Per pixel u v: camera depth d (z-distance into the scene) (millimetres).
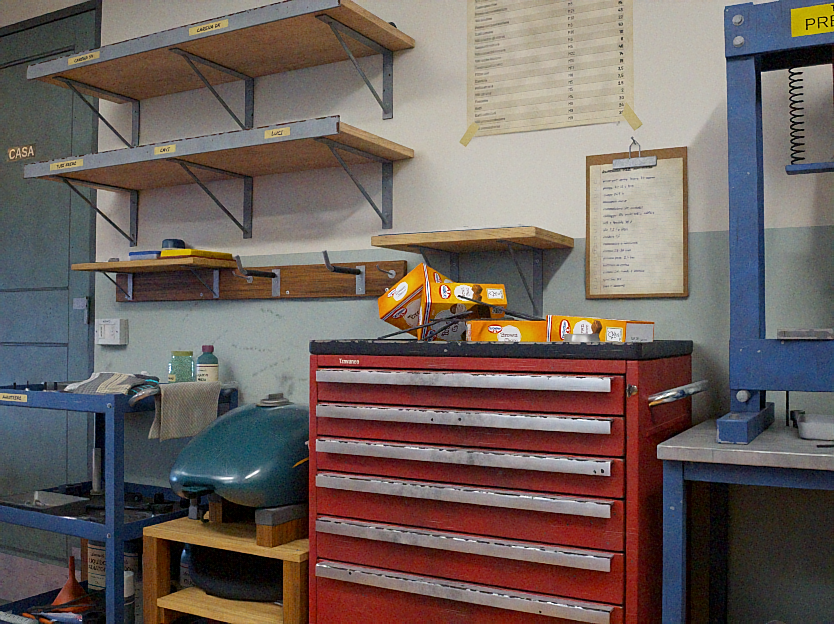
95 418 2638
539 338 1679
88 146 2771
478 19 2078
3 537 2959
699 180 1814
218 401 2329
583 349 1446
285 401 2010
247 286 2391
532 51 2007
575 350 1453
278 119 2379
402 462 1614
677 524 1350
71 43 2832
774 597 1715
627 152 1888
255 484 1766
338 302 2262
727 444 1349
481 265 2061
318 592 1701
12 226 2975
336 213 2273
